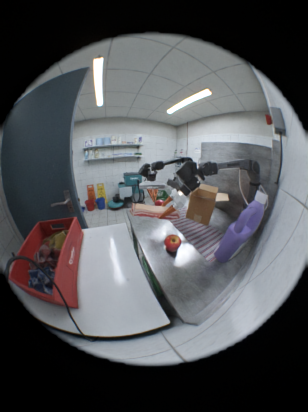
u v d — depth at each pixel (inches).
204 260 11.87
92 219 75.17
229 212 24.19
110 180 103.61
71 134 13.05
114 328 2.73
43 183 13.06
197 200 20.26
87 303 4.86
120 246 15.38
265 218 12.54
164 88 33.56
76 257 10.21
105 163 94.09
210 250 13.44
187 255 13.30
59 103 6.72
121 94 38.19
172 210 14.20
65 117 9.87
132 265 12.03
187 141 97.82
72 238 11.27
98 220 74.80
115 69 12.89
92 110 50.30
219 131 58.33
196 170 13.17
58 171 14.36
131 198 100.90
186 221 22.15
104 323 3.03
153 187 20.90
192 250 14.16
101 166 93.42
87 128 69.22
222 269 9.47
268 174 10.86
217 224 20.37
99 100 36.38
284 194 3.88
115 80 22.04
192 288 7.94
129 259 13.02
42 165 11.52
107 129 79.49
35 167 10.43
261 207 7.38
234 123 41.77
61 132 11.17
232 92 16.87
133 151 101.57
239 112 32.04
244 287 2.96
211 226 19.73
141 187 20.94
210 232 17.85
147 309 5.88
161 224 21.37
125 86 29.80
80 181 88.45
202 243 15.27
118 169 102.80
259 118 19.41
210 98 33.20
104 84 23.02
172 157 124.02
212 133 65.86
